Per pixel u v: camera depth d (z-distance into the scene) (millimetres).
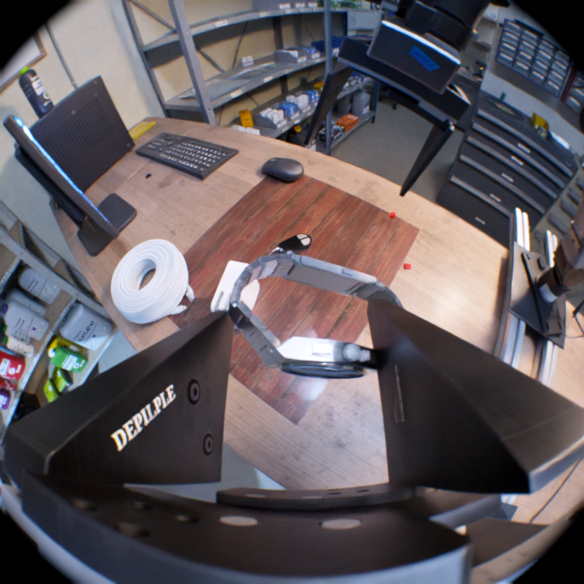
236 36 962
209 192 588
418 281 439
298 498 50
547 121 742
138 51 652
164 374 57
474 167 1246
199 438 69
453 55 64
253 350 409
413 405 54
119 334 1437
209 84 955
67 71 451
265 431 351
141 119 934
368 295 131
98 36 442
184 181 623
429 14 55
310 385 377
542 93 669
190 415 66
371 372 101
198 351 79
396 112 2412
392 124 2264
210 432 77
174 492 998
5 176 483
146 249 455
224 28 867
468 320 396
